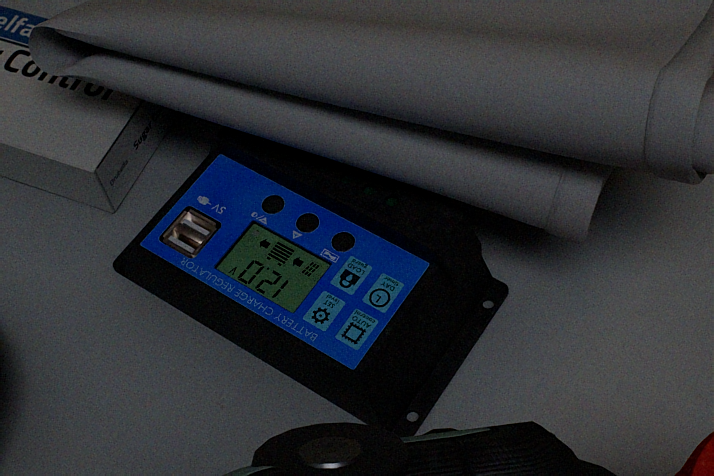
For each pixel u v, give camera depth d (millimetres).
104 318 390
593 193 326
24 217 419
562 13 350
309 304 355
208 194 384
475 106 309
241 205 380
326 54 328
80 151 400
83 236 412
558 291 380
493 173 335
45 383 377
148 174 426
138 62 370
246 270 367
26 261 407
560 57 303
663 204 396
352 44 326
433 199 364
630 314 372
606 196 401
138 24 355
